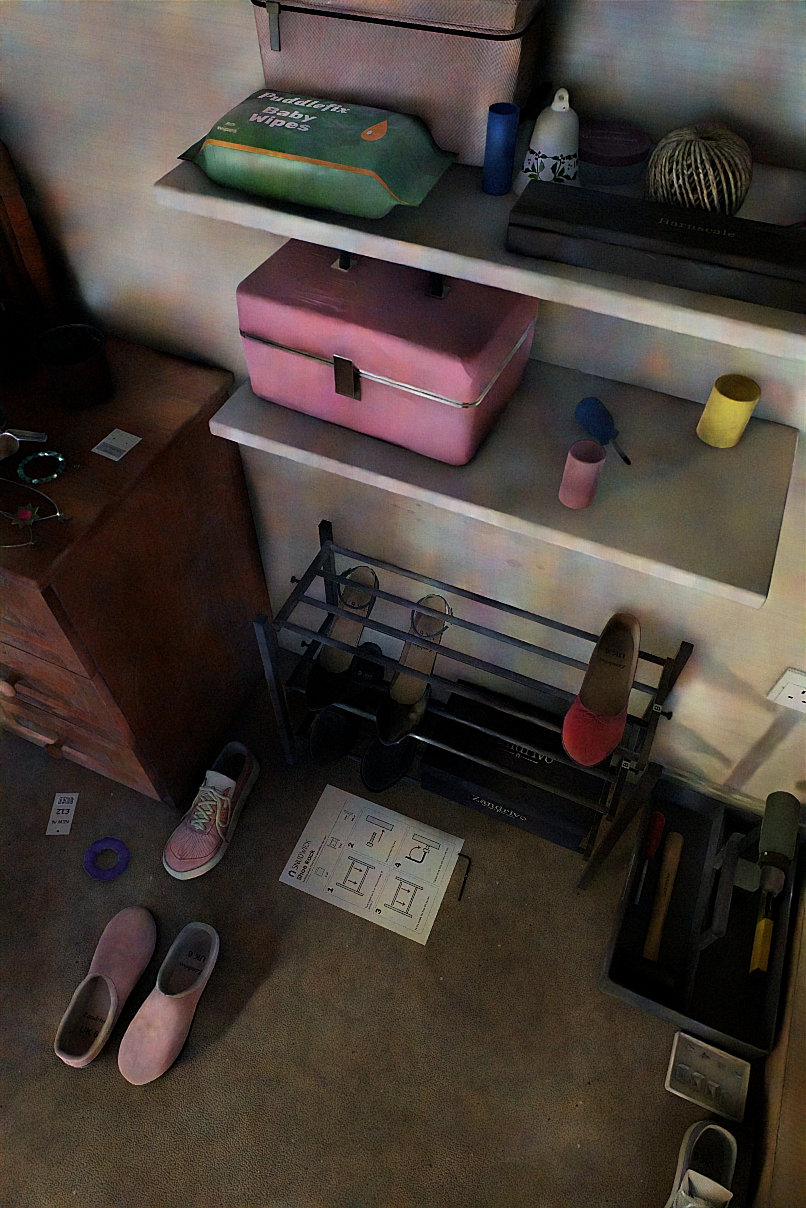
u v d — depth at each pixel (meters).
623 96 0.714
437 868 1.472
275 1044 1.293
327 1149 1.208
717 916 1.260
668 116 0.711
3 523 0.970
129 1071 1.228
